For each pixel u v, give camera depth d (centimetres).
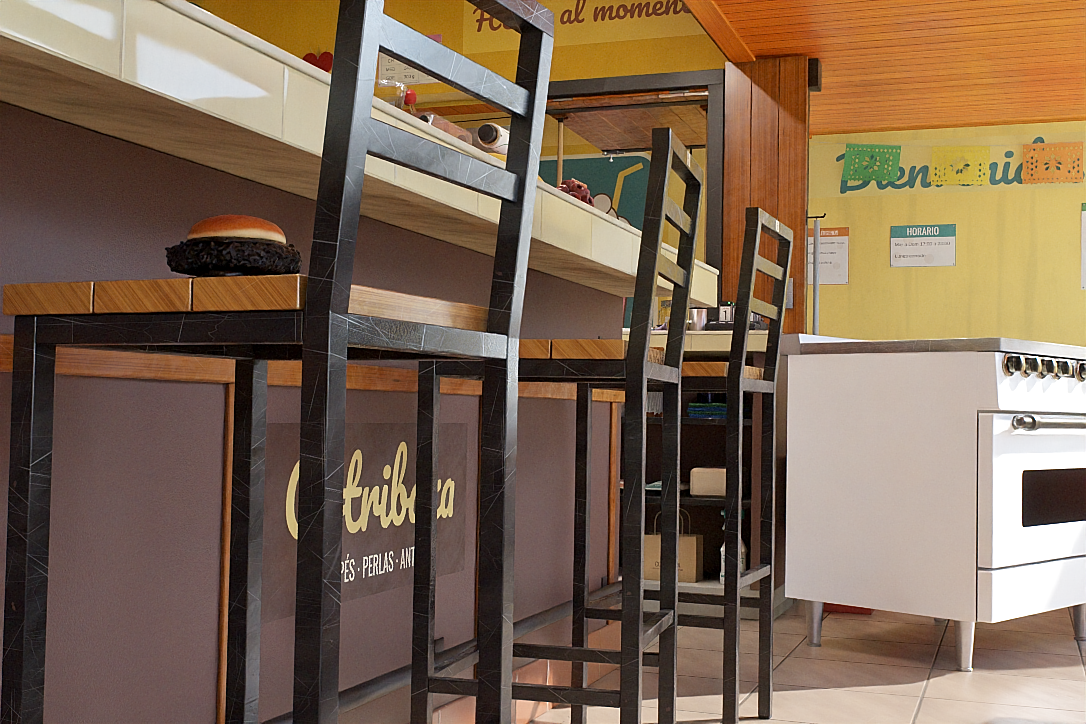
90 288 119.6
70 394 149.9
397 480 228.7
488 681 137.9
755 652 381.1
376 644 221.8
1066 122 603.4
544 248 232.6
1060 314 600.7
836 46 488.7
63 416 148.8
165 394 166.6
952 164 619.9
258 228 131.8
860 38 477.8
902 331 624.7
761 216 271.2
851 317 633.2
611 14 534.3
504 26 550.5
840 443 383.1
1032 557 365.9
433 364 204.4
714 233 505.9
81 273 151.6
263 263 130.4
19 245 142.2
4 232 140.1
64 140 148.8
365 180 167.0
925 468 363.5
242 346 151.0
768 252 500.0
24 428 122.9
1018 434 360.8
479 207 196.3
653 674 345.8
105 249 155.5
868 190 632.9
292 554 195.7
